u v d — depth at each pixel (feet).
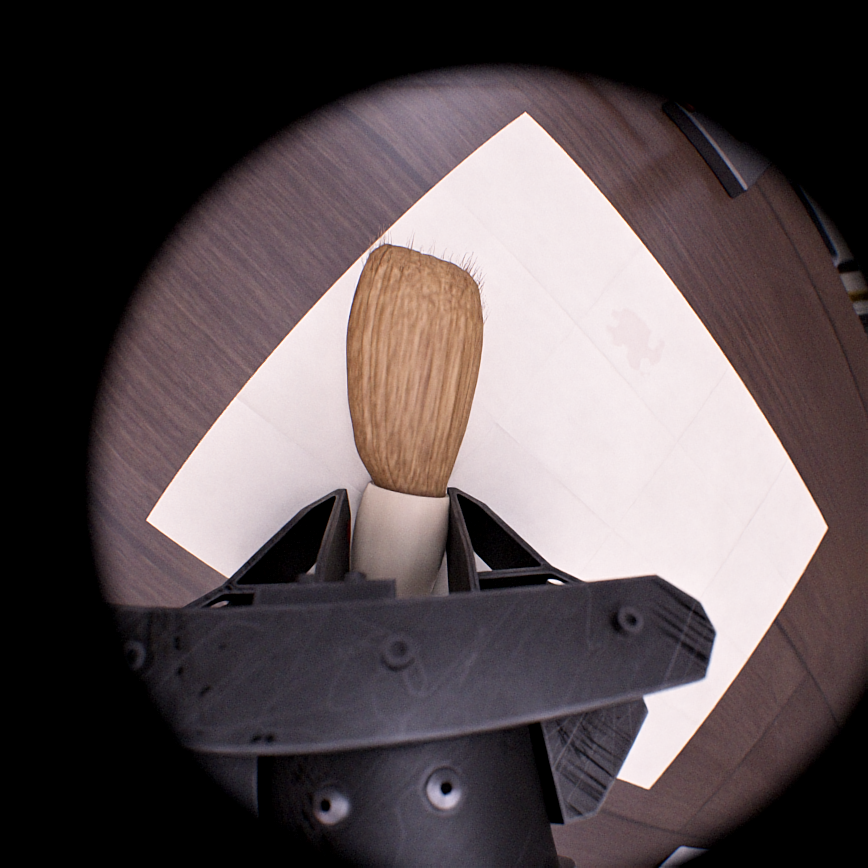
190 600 0.379
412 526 0.350
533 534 0.505
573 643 0.189
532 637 0.188
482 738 0.202
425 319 0.326
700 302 0.543
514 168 0.425
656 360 0.529
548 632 0.191
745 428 0.608
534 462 0.490
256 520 0.392
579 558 0.534
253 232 0.348
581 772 0.232
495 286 0.441
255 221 0.347
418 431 0.340
